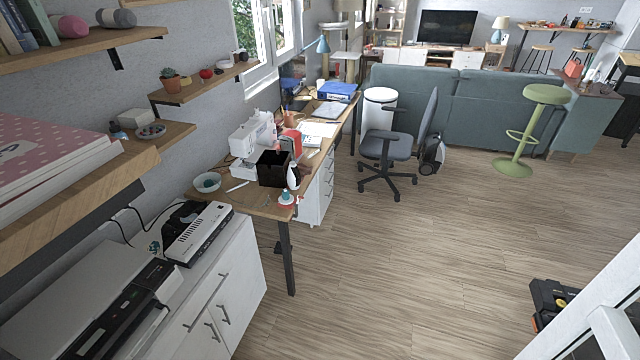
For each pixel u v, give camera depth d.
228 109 1.839
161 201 1.435
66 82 0.943
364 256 2.061
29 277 0.204
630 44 4.173
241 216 1.395
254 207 1.411
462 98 2.920
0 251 0.184
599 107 2.580
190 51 1.441
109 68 1.070
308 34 2.921
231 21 1.708
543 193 2.604
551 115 2.764
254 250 1.503
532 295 1.756
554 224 2.287
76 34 0.769
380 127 2.913
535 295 1.723
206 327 1.184
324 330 1.639
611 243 2.119
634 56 3.095
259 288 1.662
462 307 1.738
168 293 1.025
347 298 1.798
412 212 2.427
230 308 1.359
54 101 0.920
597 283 0.865
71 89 0.961
